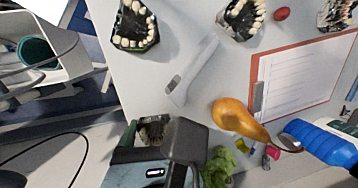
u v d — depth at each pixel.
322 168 0.354
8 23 0.258
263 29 0.199
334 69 0.275
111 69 0.169
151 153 0.118
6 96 0.141
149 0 0.148
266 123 0.296
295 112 0.306
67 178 0.425
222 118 0.187
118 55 0.164
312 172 0.347
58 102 0.985
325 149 0.247
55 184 0.409
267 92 0.253
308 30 0.221
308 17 0.210
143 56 0.172
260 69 0.225
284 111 0.293
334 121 0.321
